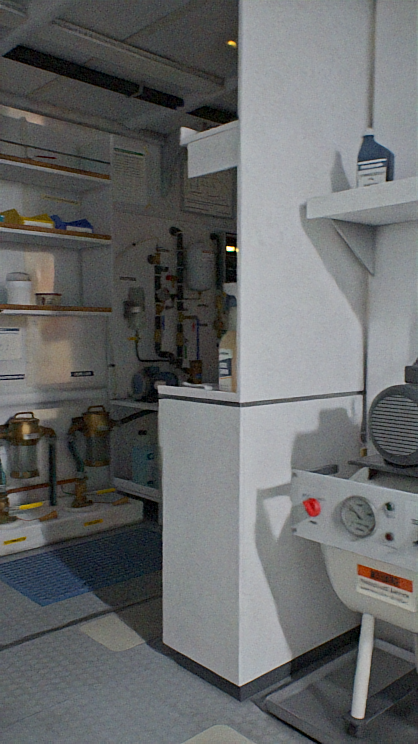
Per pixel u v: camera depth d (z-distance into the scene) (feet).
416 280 5.698
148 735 4.878
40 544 9.044
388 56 5.811
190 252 11.617
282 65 5.208
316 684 5.475
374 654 5.985
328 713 5.070
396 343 5.869
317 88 5.512
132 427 11.404
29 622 6.743
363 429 6.245
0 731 4.941
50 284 10.196
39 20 6.956
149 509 10.974
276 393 5.375
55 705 5.267
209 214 12.303
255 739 4.833
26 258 9.895
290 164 5.338
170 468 5.785
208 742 4.787
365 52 5.930
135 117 10.378
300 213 5.455
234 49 7.990
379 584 4.461
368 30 5.940
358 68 5.875
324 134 5.608
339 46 5.676
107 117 10.491
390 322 5.904
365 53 5.931
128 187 11.079
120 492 11.295
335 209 5.136
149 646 6.223
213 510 5.389
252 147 5.033
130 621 6.740
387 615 4.594
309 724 4.798
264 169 5.136
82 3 6.917
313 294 5.629
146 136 11.060
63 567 8.266
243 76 4.928
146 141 11.215
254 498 5.263
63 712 5.171
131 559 8.533
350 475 6.141
